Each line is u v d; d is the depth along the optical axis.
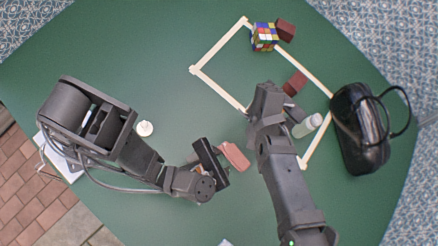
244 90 0.827
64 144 0.622
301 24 0.933
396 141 0.745
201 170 0.552
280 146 0.446
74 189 0.718
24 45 0.896
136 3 0.956
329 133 0.769
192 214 0.692
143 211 0.697
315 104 0.808
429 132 0.661
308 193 0.359
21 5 0.777
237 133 0.776
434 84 0.608
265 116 0.510
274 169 0.409
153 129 0.783
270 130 0.519
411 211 0.539
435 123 0.638
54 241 1.392
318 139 0.762
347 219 0.656
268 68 0.857
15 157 1.578
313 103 0.809
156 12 0.939
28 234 1.399
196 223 0.683
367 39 0.830
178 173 0.558
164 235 0.672
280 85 0.834
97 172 0.737
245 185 0.719
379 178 0.697
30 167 1.557
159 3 0.956
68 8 0.953
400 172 0.696
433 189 0.476
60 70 0.856
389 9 0.655
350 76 0.849
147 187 0.722
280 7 0.961
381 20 0.717
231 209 0.694
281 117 0.499
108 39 0.897
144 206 0.702
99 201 0.707
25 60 0.872
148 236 0.671
